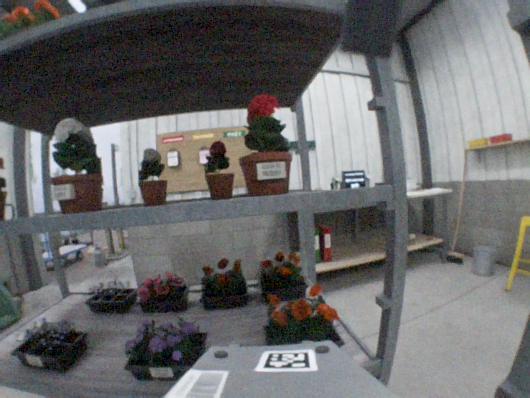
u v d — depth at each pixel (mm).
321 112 2337
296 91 719
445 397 572
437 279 1611
